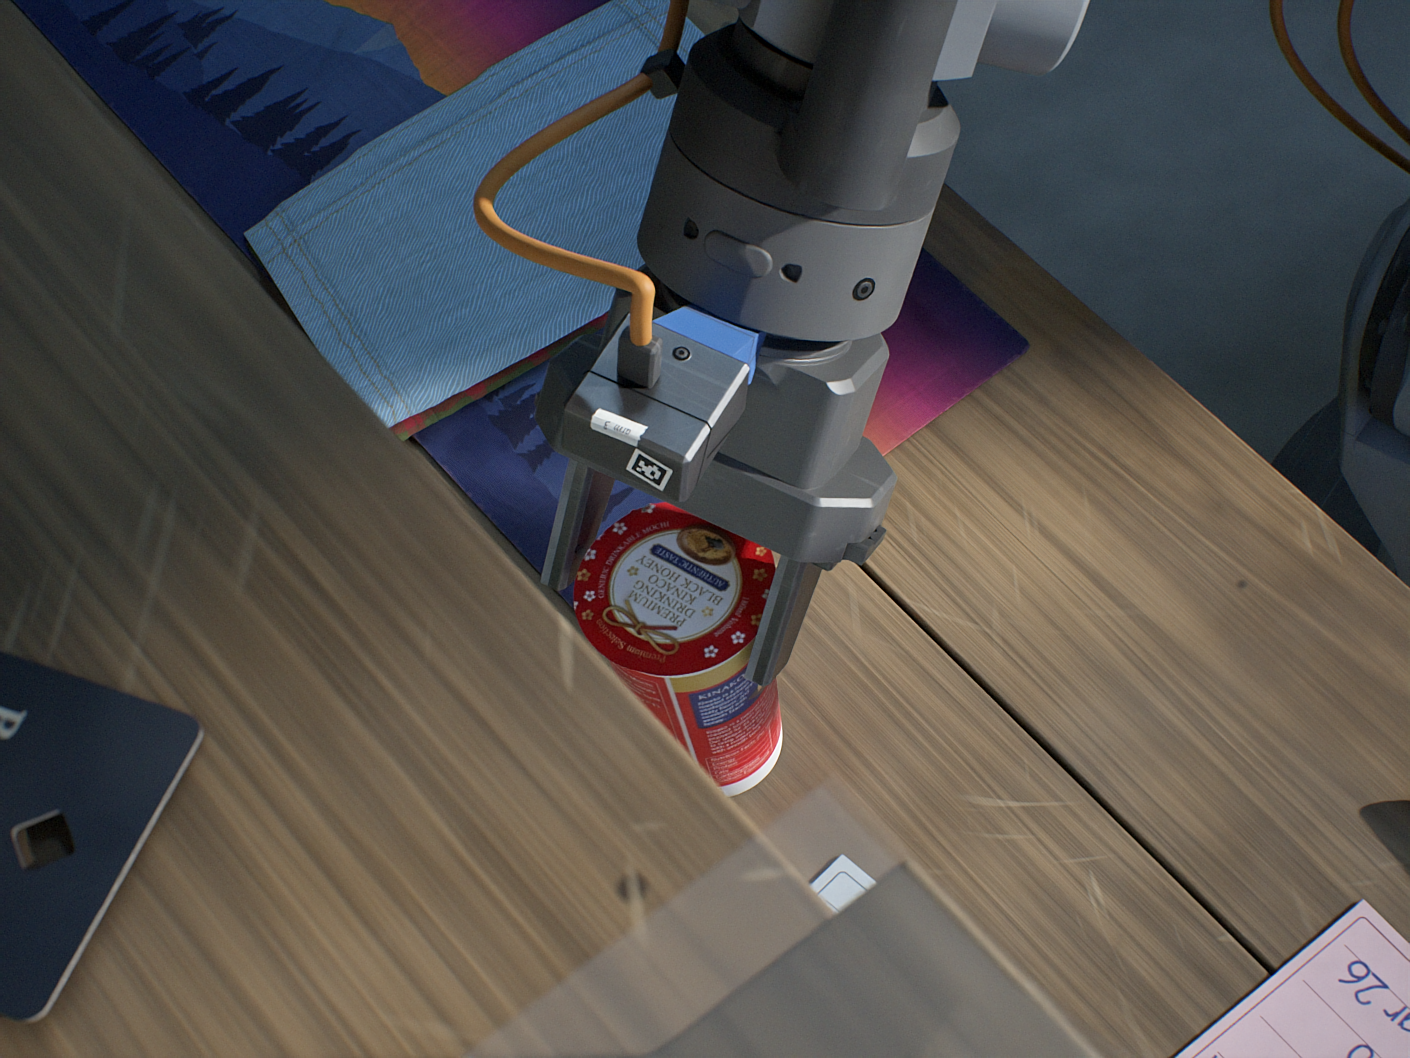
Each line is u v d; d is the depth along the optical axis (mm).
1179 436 1129
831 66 828
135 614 490
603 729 466
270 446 506
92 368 521
